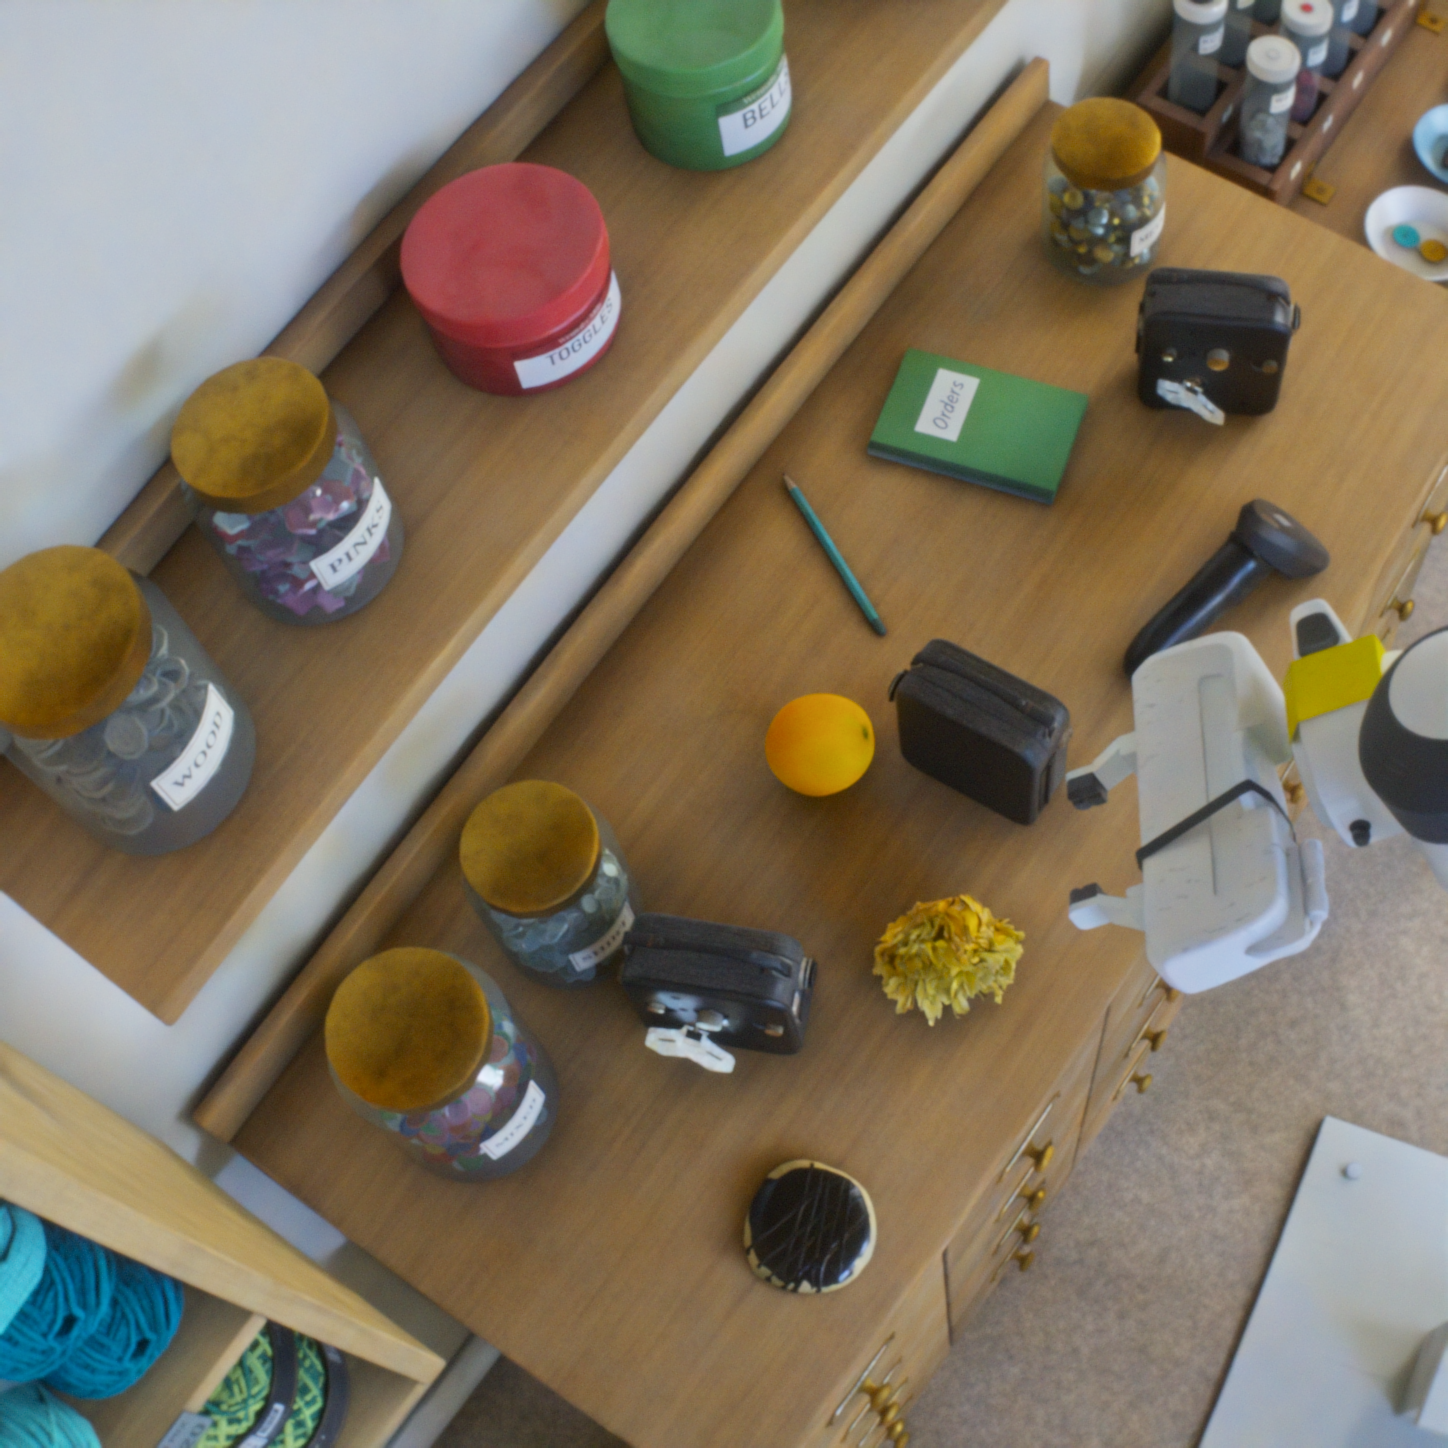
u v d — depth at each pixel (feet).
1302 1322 6.600
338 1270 5.267
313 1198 4.067
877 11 3.286
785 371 4.587
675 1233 3.954
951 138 4.834
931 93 4.595
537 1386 6.874
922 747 4.162
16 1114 2.378
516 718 4.303
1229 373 4.413
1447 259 5.253
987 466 4.557
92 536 2.896
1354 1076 6.977
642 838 4.315
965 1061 4.030
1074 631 4.394
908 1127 3.988
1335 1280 6.645
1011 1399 6.663
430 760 4.221
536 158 3.232
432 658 2.867
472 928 4.275
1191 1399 6.580
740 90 3.019
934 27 3.256
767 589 4.526
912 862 4.220
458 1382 6.675
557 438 2.995
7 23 2.220
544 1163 4.045
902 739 4.191
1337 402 4.557
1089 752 4.273
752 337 4.481
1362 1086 6.957
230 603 2.946
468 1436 6.823
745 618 4.503
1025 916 4.141
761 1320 3.861
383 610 2.908
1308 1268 6.676
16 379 2.579
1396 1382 6.463
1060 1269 6.832
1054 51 5.103
